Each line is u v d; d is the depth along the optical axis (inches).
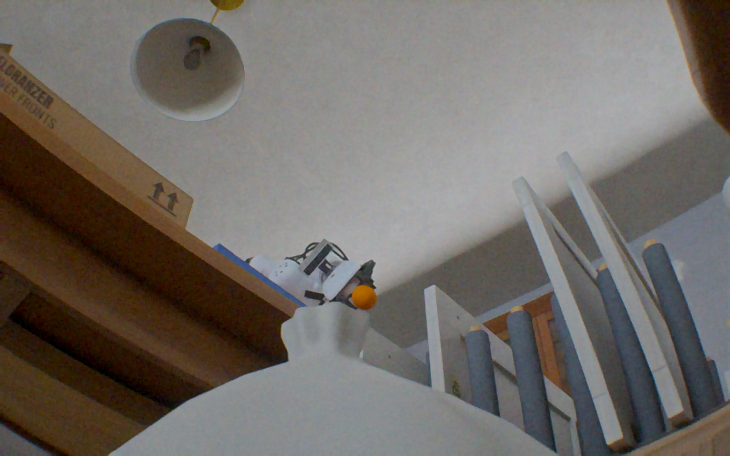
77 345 37.36
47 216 27.88
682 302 23.11
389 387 10.09
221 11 87.46
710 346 98.99
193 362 31.86
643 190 115.50
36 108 25.99
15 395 37.78
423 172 112.68
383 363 29.34
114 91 97.78
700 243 113.16
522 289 139.86
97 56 92.11
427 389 12.09
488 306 144.82
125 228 28.55
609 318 25.60
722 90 8.59
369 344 29.15
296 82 97.79
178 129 104.64
